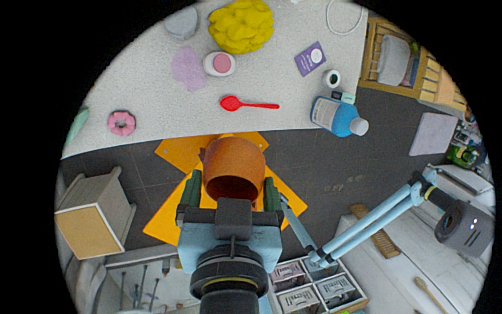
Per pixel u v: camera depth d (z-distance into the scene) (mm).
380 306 1819
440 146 2071
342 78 486
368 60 842
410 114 1676
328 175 1791
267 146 1413
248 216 170
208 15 319
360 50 452
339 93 473
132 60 320
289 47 405
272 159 1504
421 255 1867
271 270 206
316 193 1876
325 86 483
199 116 434
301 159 1592
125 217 1150
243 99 444
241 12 314
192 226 175
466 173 2056
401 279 1562
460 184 1951
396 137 1789
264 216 204
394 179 2158
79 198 864
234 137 249
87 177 1106
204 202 635
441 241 242
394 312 1647
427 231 2174
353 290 2019
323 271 2504
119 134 382
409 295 1471
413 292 1460
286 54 413
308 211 1989
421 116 1733
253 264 157
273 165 1538
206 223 182
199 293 172
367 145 1732
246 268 150
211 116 443
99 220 866
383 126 1661
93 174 1112
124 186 1237
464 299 1436
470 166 2154
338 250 435
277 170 1578
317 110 482
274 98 466
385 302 1747
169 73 362
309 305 1983
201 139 1232
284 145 1468
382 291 1772
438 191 308
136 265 1552
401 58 811
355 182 1967
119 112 359
